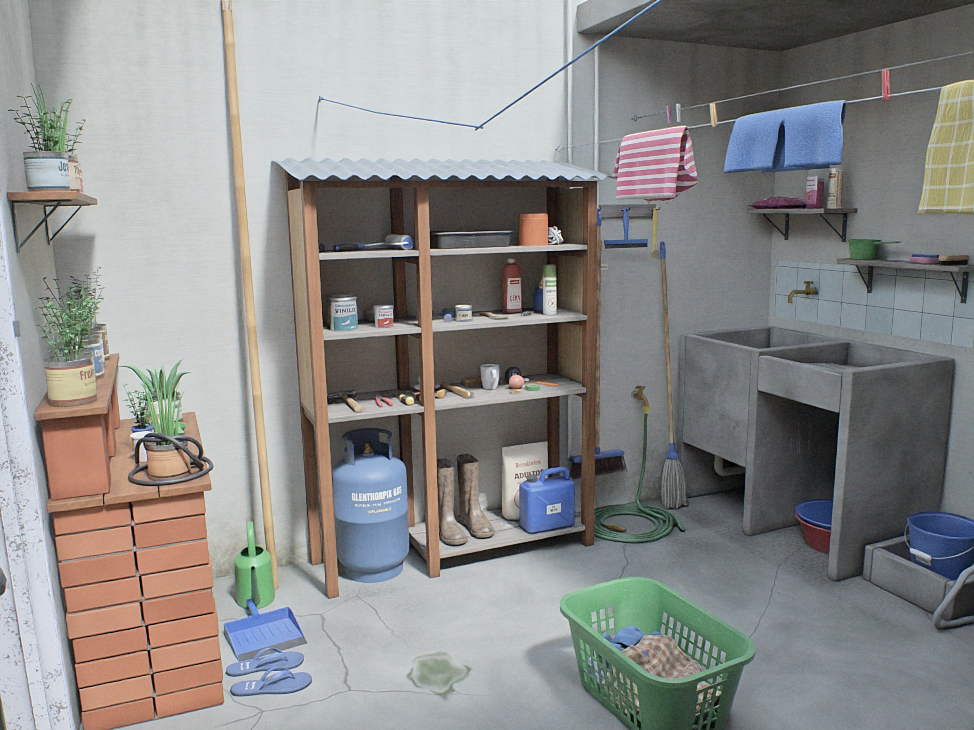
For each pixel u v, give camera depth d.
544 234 3.247
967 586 2.826
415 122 3.316
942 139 1.825
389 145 3.289
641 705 2.188
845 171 3.693
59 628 2.140
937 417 3.251
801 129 2.204
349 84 3.181
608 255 3.799
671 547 3.544
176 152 2.969
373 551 3.194
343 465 3.219
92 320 2.952
